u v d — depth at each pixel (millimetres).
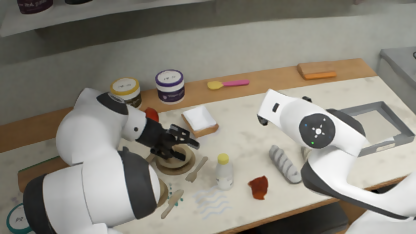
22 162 1099
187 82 1513
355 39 1796
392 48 1949
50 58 1132
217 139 1338
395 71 1891
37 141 1167
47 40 1078
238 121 1418
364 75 1795
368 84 1750
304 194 1257
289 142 1399
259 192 1210
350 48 1825
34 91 1178
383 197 775
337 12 1628
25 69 1103
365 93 1697
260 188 1217
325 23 1643
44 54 1109
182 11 1283
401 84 1881
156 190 584
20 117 1210
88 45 1182
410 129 1594
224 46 1485
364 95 1686
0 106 1132
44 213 489
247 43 1529
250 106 1487
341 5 1609
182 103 1425
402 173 1414
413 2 1783
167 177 1188
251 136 1380
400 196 754
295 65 1742
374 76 1806
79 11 948
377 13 1736
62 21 927
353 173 1363
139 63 1344
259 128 1416
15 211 888
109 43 1221
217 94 1498
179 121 1359
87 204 514
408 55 1934
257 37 1531
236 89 1541
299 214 1882
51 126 1223
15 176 1060
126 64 1317
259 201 1203
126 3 1012
